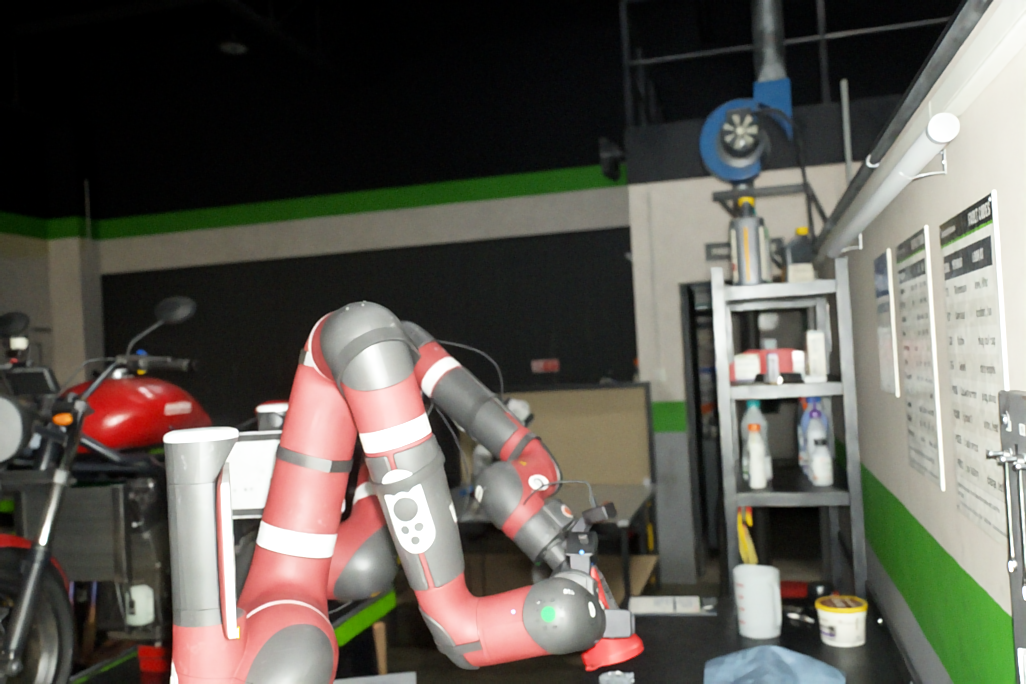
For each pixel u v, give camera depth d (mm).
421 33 10462
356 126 10670
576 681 4333
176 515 999
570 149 9996
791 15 9392
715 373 7716
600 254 9900
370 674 4032
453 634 1121
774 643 2098
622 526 4729
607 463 6052
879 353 1982
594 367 9914
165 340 11336
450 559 1122
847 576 3102
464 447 6334
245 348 11041
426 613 1131
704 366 8989
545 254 10063
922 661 1694
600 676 1911
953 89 1066
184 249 11271
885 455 2015
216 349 11146
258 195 11005
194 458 995
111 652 2741
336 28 10744
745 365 2949
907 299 1596
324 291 10768
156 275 11375
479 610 1134
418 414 1110
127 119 11498
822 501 2506
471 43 10303
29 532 2543
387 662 4764
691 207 6060
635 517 5064
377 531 1616
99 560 2481
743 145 3497
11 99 10636
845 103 3453
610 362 9868
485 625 1119
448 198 10366
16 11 10441
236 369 11071
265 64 10989
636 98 9808
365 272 10627
